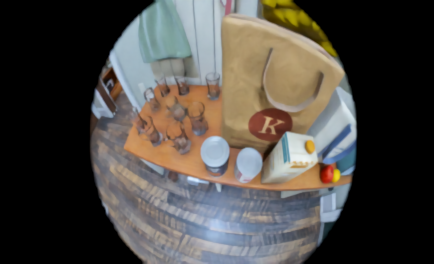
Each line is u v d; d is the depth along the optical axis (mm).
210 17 298
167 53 370
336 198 469
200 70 517
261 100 223
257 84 194
